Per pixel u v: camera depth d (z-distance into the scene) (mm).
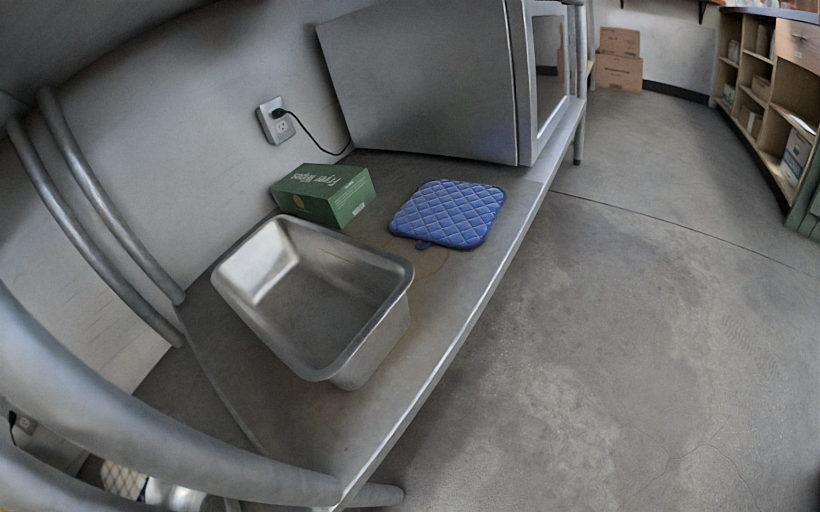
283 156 744
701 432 354
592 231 842
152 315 467
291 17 593
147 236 486
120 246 431
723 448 302
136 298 432
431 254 481
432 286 432
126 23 229
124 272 448
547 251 825
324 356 377
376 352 325
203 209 595
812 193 422
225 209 646
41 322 258
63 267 310
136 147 412
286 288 489
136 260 423
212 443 126
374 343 315
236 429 381
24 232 212
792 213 538
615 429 441
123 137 379
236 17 478
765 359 372
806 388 242
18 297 203
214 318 470
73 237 290
